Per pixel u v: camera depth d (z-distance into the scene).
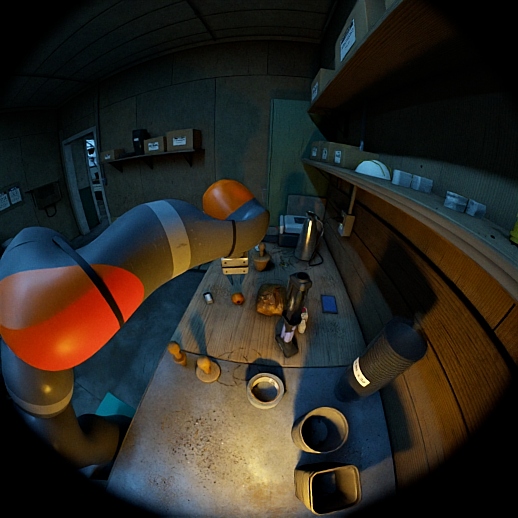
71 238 2.733
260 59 1.420
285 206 1.482
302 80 1.498
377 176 0.411
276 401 0.369
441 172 0.298
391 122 0.491
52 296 0.087
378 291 0.560
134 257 0.177
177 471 0.177
